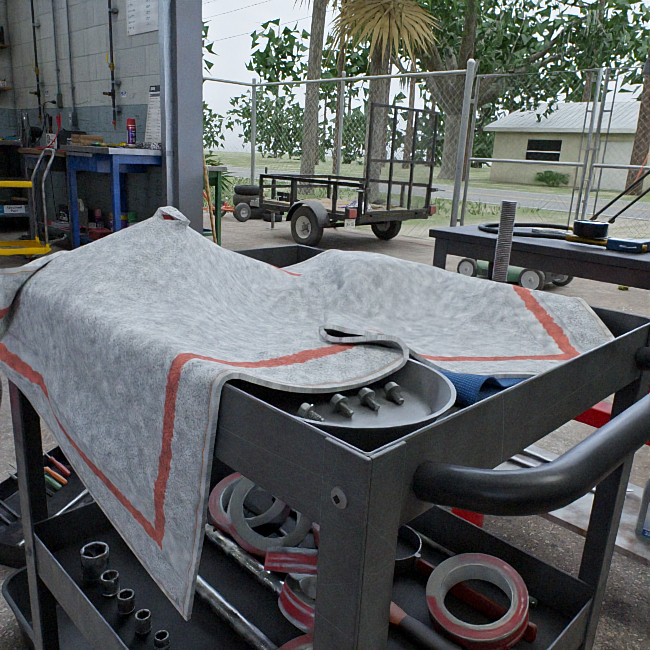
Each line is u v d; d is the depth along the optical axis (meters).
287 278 0.785
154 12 4.204
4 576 1.331
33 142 5.583
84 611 0.620
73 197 4.603
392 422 0.407
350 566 0.304
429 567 0.739
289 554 0.653
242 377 0.373
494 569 0.687
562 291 4.639
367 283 0.689
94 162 4.225
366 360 0.465
